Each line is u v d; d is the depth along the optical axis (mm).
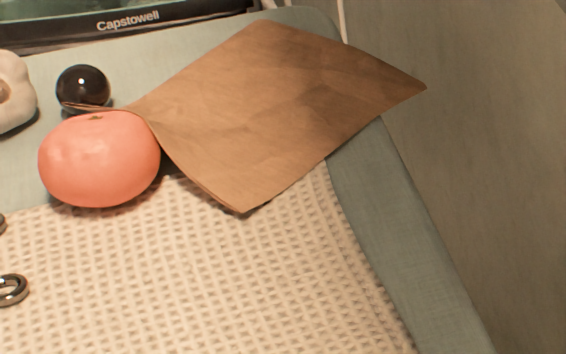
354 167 757
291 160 760
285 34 885
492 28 767
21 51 907
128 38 890
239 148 771
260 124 795
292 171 751
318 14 911
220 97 822
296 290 667
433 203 1090
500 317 939
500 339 958
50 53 876
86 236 708
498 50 765
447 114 949
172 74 849
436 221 1096
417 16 969
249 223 714
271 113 805
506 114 783
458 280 676
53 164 698
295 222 713
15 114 783
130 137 711
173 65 858
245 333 641
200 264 686
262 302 660
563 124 674
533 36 689
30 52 909
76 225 717
